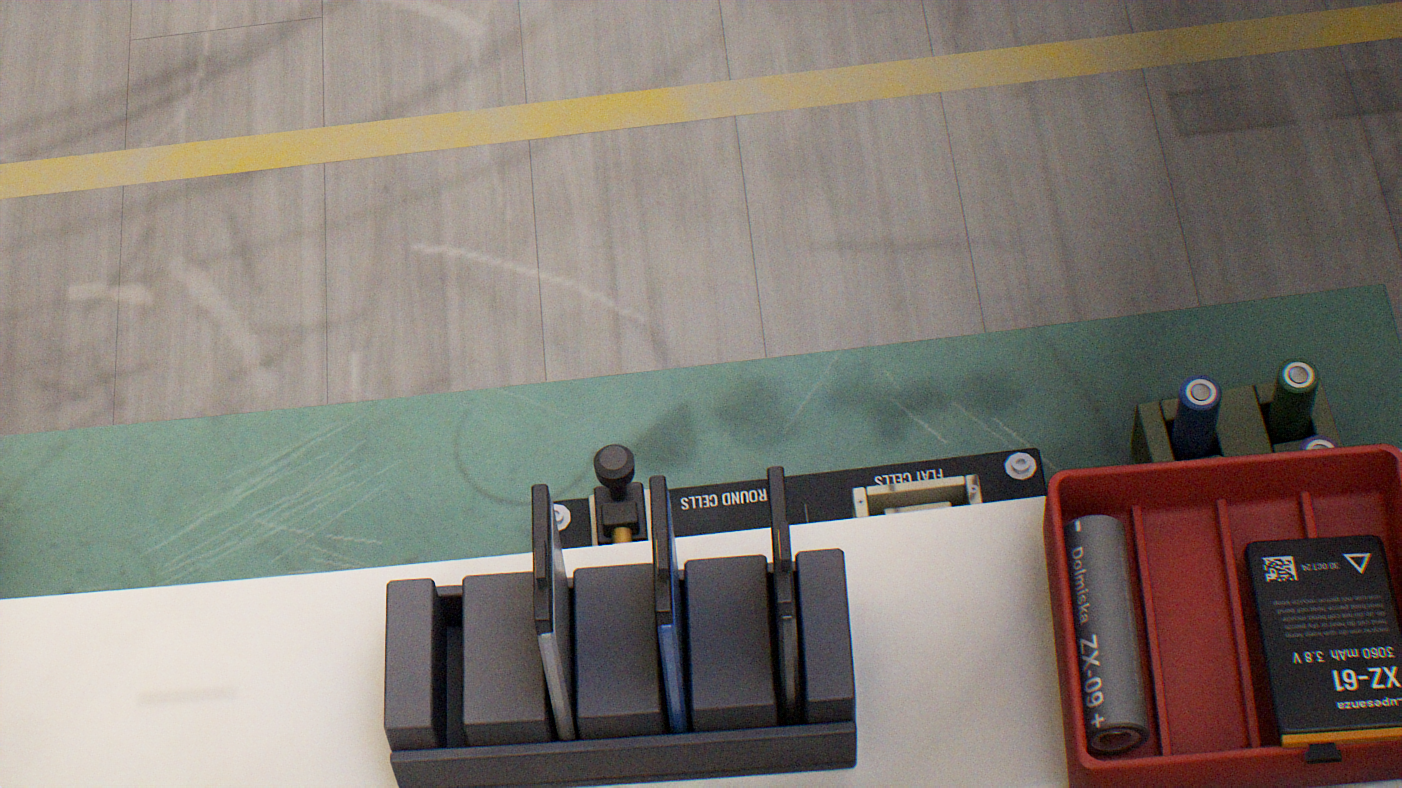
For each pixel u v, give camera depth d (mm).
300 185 2413
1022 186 2256
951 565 748
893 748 717
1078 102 2298
